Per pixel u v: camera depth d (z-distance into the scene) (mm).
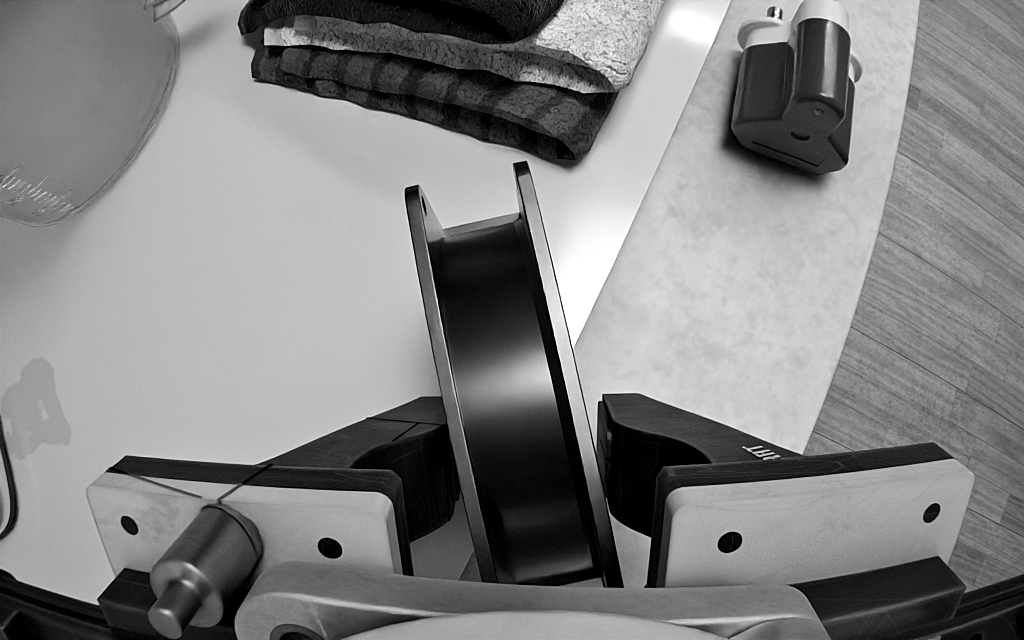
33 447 211
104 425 211
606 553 108
